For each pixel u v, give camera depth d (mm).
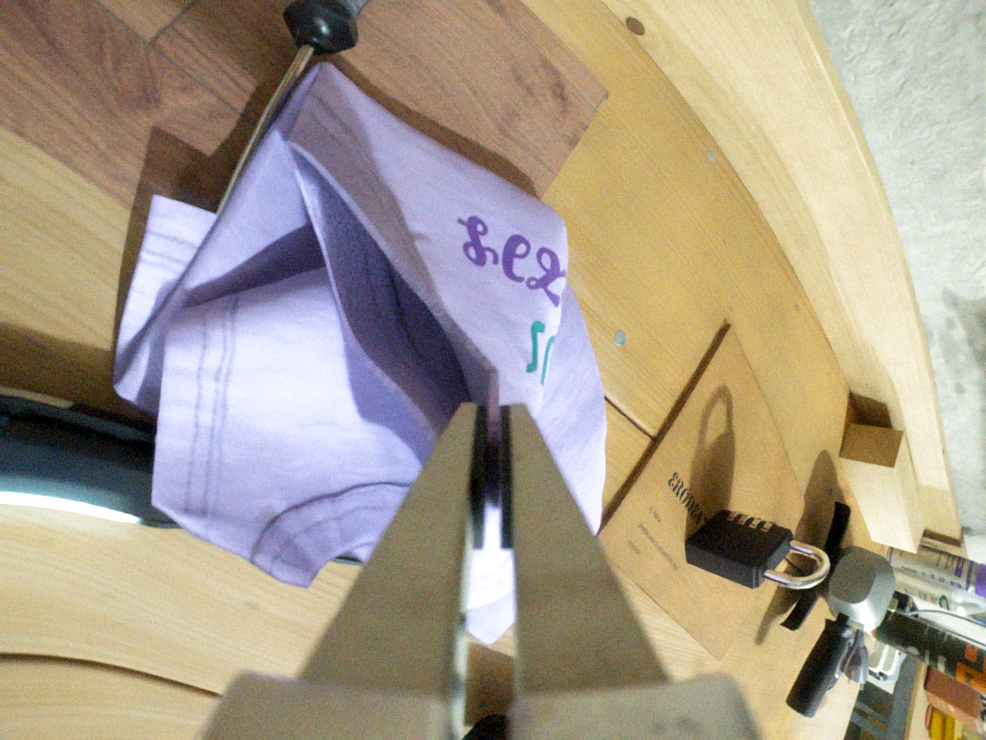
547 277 195
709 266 308
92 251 138
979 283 280
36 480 115
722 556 283
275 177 155
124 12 133
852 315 371
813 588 459
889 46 199
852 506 524
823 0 198
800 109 240
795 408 392
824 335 419
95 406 143
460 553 59
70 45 127
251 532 136
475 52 208
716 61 246
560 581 52
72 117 129
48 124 126
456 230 173
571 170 244
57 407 121
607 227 259
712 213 308
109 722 147
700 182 300
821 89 220
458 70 205
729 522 312
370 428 172
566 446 213
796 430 397
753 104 259
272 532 139
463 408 105
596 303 258
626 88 261
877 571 355
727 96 266
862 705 2049
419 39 194
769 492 370
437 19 197
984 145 214
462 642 58
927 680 1342
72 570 139
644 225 273
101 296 141
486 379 125
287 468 149
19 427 114
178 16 141
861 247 302
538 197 233
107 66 132
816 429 423
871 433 451
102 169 135
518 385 174
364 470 169
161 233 128
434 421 120
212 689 167
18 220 125
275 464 147
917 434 449
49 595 136
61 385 136
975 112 205
